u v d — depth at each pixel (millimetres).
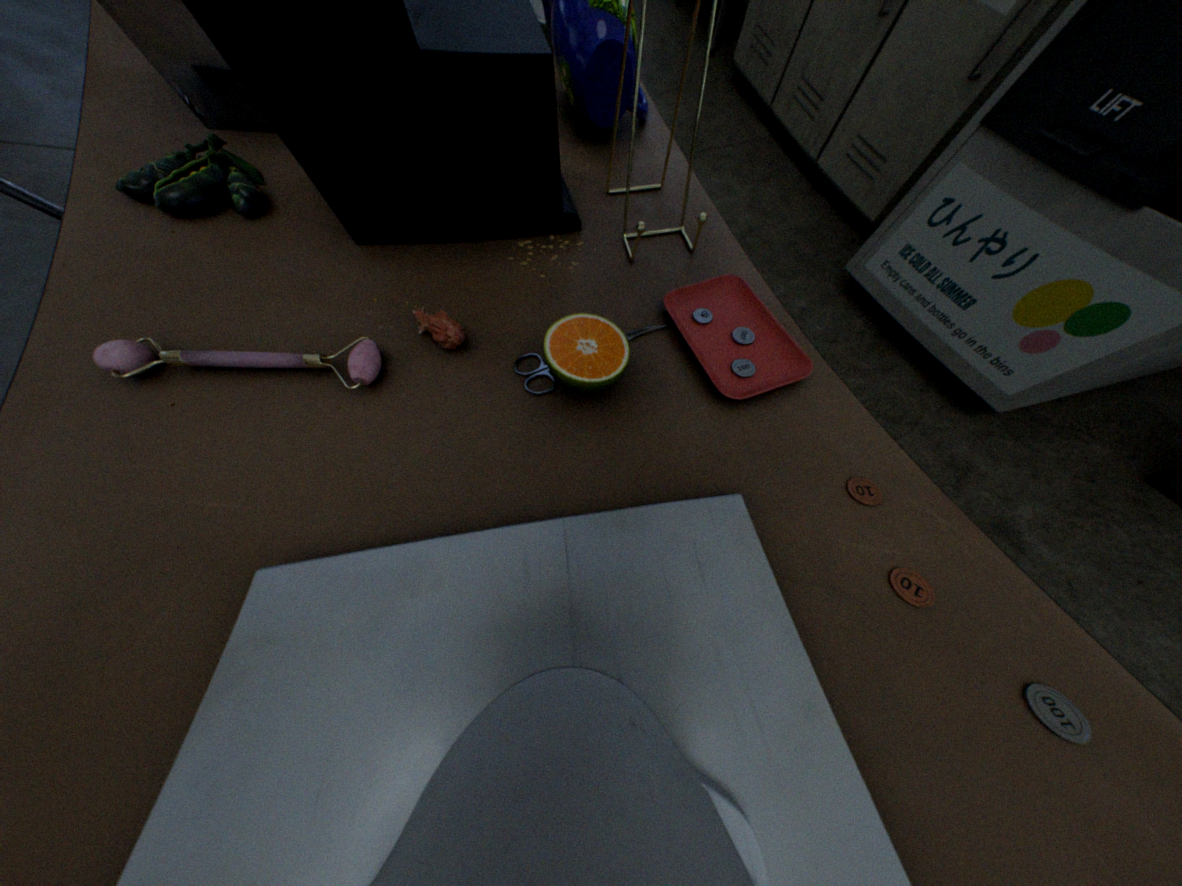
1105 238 917
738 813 167
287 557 220
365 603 199
